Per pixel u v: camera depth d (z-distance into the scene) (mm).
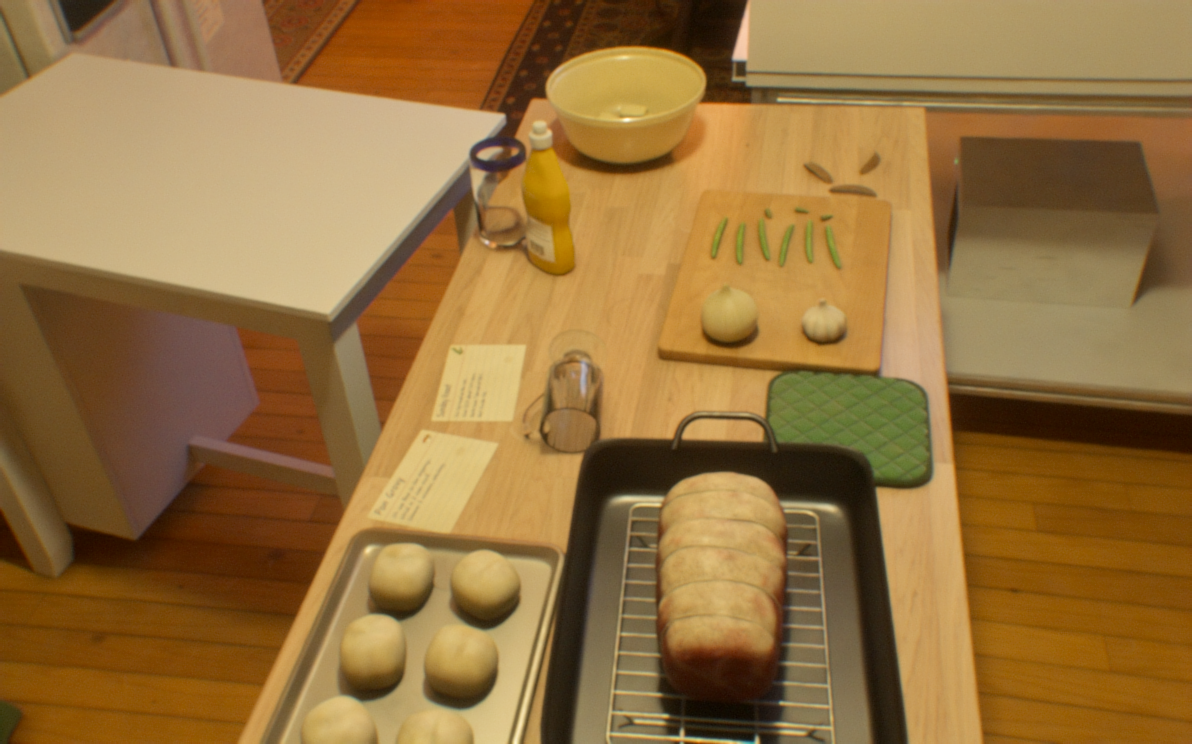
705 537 1103
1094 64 2026
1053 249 2582
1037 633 2272
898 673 1047
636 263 1698
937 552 1250
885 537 1270
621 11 4640
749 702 1092
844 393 1435
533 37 4503
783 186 1836
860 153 1898
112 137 2116
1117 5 1960
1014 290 2666
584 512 1256
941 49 2060
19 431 2339
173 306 1830
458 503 1345
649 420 1435
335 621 1224
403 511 1341
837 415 1406
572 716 1114
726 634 1032
